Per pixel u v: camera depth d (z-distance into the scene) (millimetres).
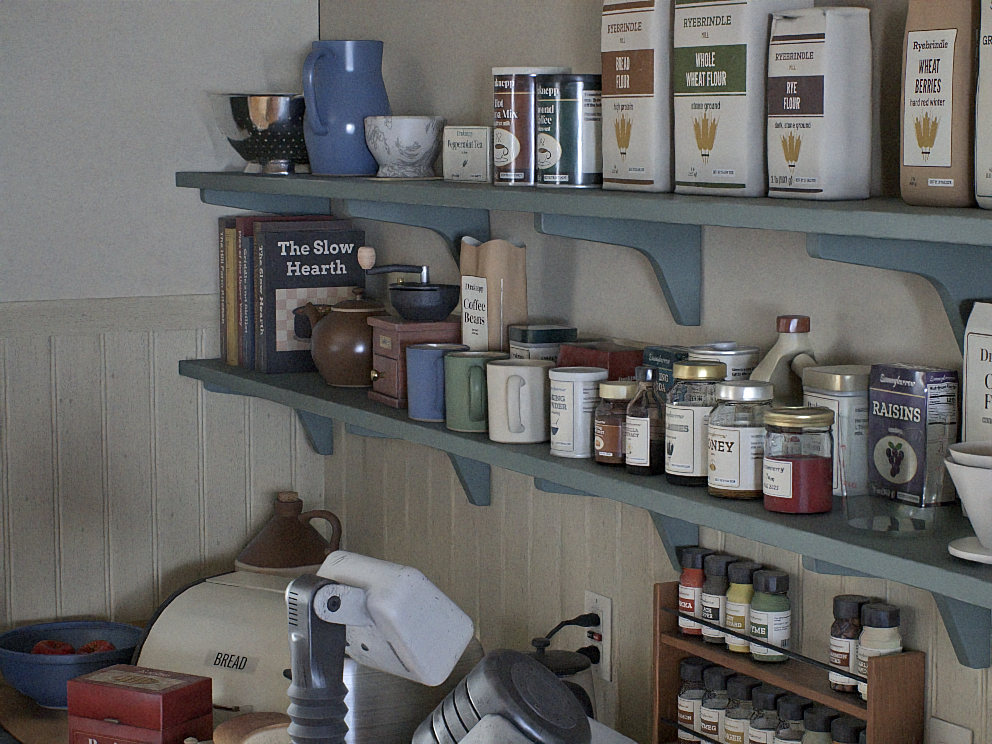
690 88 2498
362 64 3376
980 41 2078
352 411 3135
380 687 3056
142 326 3732
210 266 3782
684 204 2345
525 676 1624
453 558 3473
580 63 3051
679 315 2797
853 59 2324
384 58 3606
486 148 2976
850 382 2375
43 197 3640
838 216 2108
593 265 3049
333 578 1369
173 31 3713
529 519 3249
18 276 3634
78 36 3642
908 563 2042
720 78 2449
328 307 3589
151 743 3122
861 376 2379
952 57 2122
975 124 2121
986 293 2300
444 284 3226
